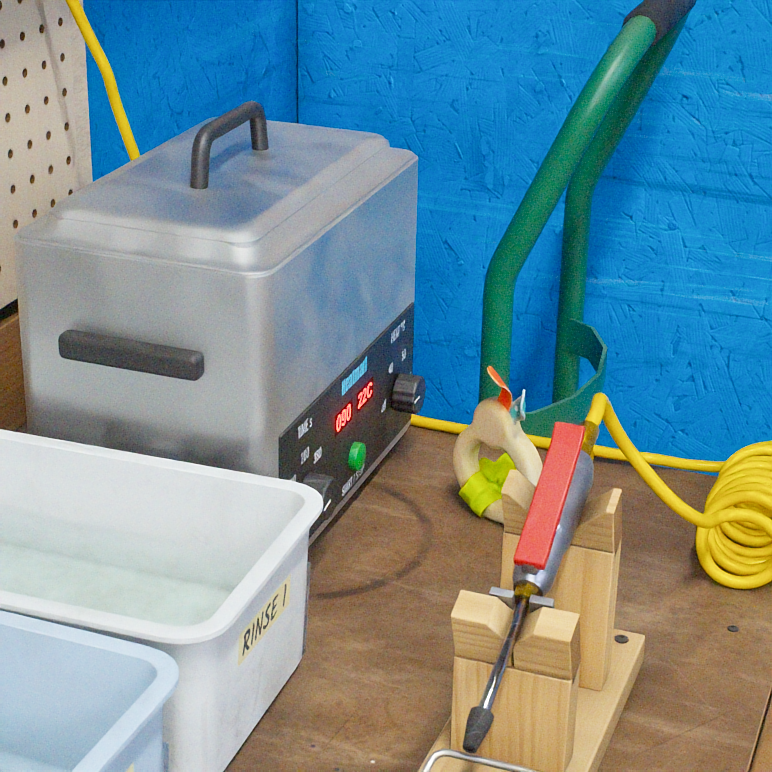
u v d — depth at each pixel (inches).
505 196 65.54
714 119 61.56
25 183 47.07
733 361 64.85
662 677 38.02
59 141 48.43
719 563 42.18
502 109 64.23
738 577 41.49
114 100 47.12
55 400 39.86
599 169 59.90
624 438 38.77
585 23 61.87
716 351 64.94
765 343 64.13
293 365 38.99
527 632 32.24
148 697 29.79
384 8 64.34
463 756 32.29
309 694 37.15
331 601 40.70
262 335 37.38
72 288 38.47
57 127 48.20
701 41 60.65
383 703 36.89
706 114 61.59
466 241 66.84
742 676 38.11
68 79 48.35
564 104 63.31
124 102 53.88
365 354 43.41
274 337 37.66
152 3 54.58
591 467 35.17
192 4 57.26
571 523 34.04
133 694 31.33
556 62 62.80
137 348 37.97
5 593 32.86
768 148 61.27
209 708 32.96
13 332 47.88
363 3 64.56
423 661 38.42
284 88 65.80
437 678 37.81
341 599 40.79
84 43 48.87
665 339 65.48
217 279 37.04
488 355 52.96
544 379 67.95
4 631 31.96
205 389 38.25
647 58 57.64
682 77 61.38
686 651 39.00
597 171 59.92
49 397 39.89
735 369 64.95
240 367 37.70
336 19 65.19
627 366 66.47
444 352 69.06
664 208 63.49
